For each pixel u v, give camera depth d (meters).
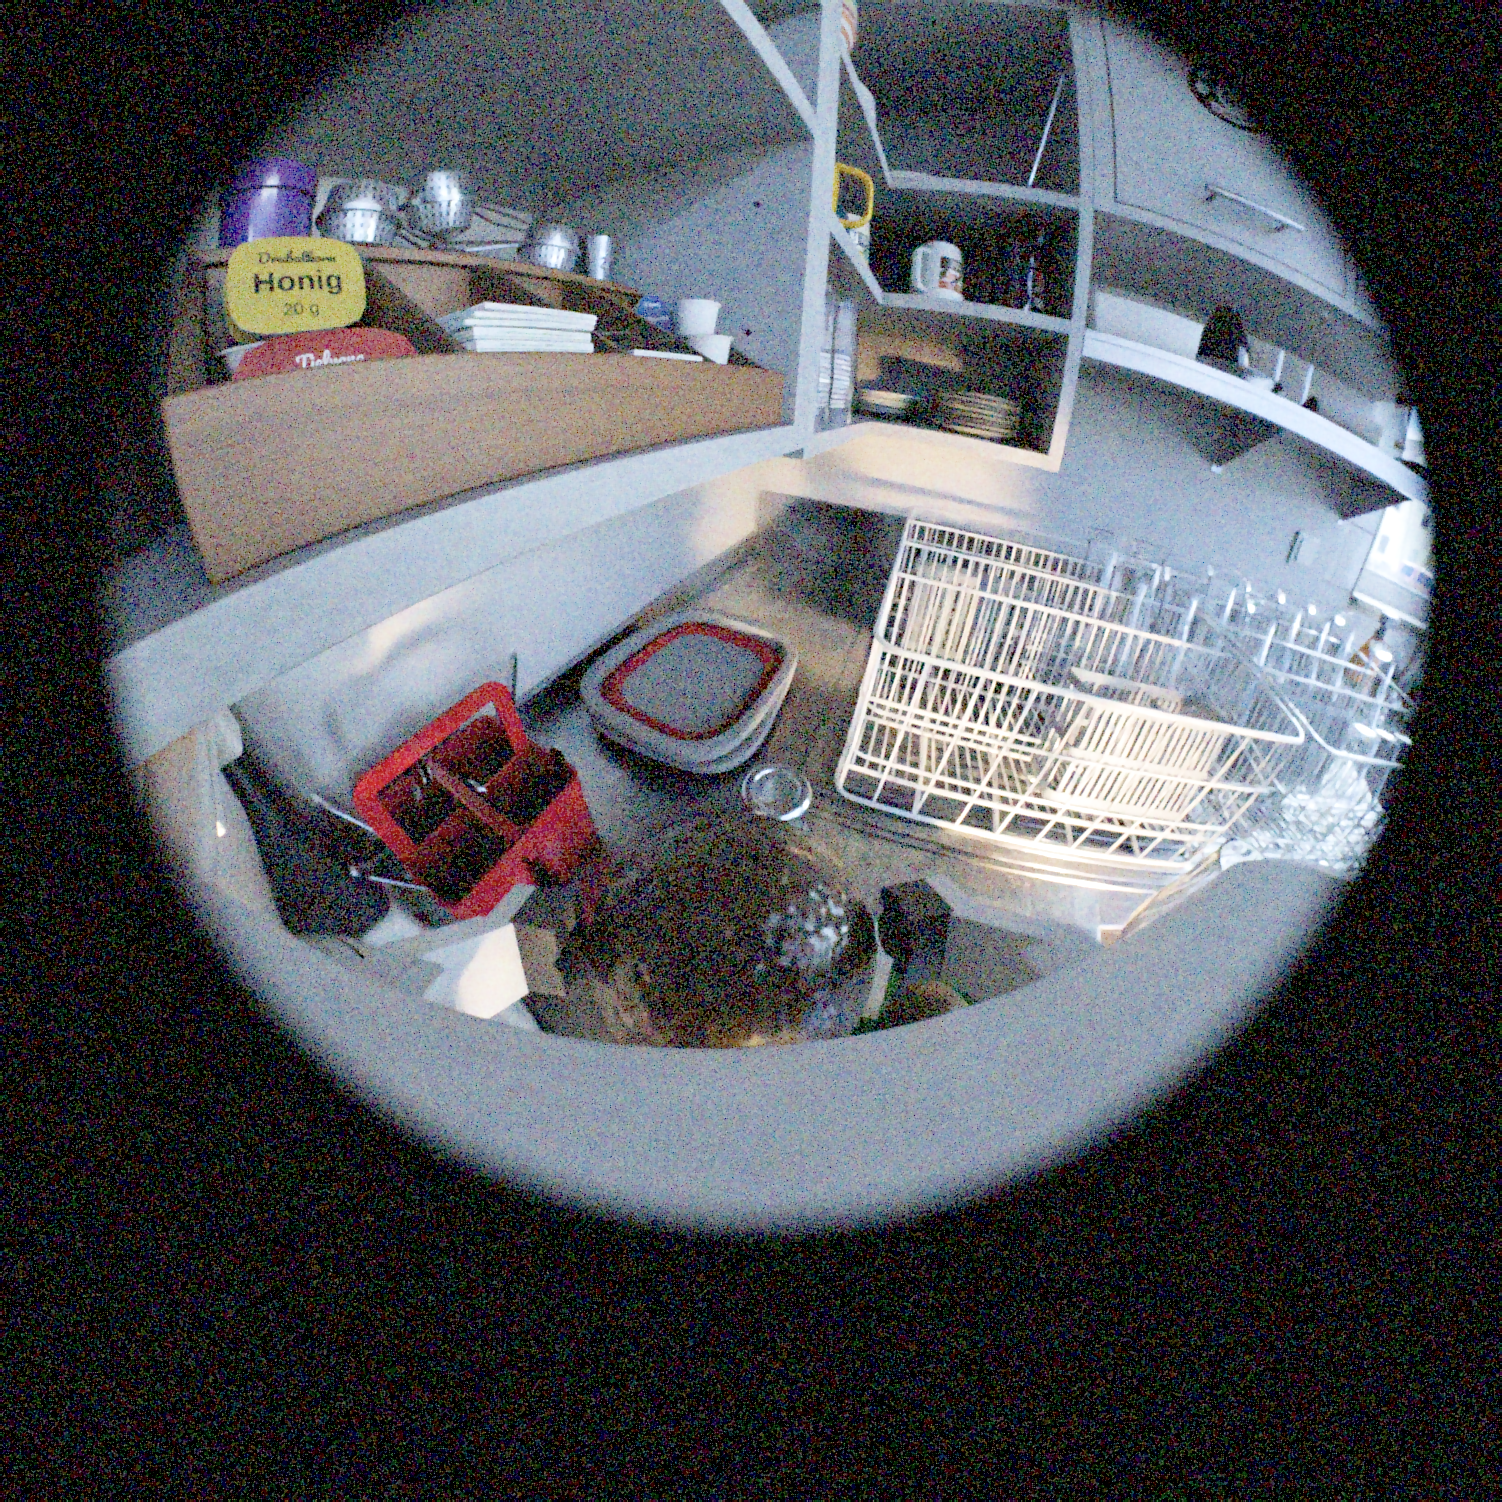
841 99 0.237
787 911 0.057
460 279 0.157
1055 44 0.231
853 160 0.349
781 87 0.136
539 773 0.332
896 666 0.596
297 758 0.200
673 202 0.239
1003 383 0.676
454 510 0.080
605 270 0.259
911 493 0.846
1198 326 0.307
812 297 0.249
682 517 0.721
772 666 0.557
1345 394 0.303
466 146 0.151
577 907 0.066
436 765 0.271
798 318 0.245
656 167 0.228
